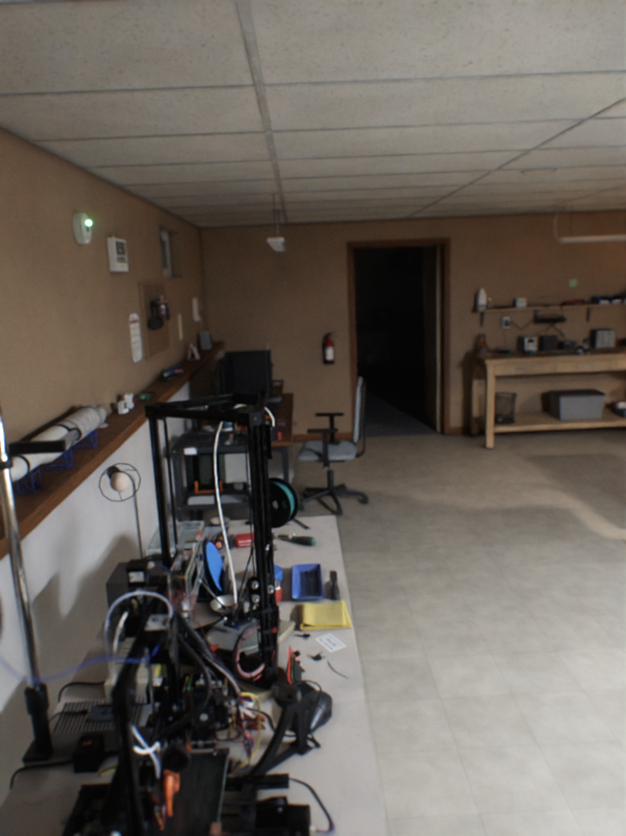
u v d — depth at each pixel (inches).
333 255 266.29
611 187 187.69
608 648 121.05
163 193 159.82
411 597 143.16
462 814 85.56
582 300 267.89
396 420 315.12
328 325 272.19
